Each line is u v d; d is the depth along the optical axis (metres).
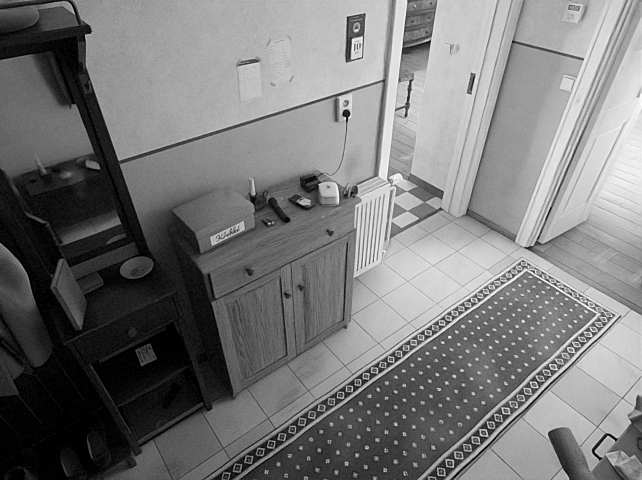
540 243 3.170
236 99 1.730
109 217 1.621
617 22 2.173
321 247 1.997
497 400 2.223
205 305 1.866
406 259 3.062
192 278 1.860
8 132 1.288
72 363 1.877
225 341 1.930
